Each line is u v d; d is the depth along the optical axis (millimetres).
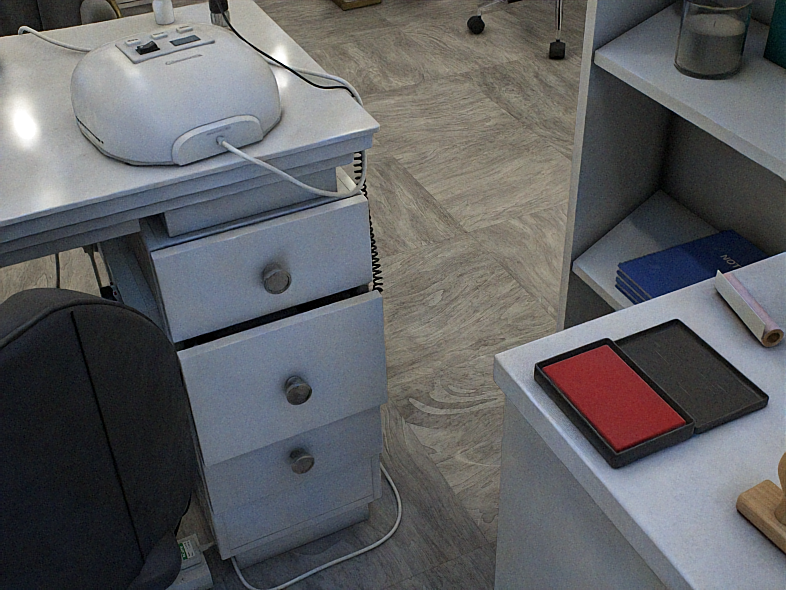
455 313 2014
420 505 1596
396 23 3365
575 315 1504
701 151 1445
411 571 1489
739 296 772
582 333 778
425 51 3154
